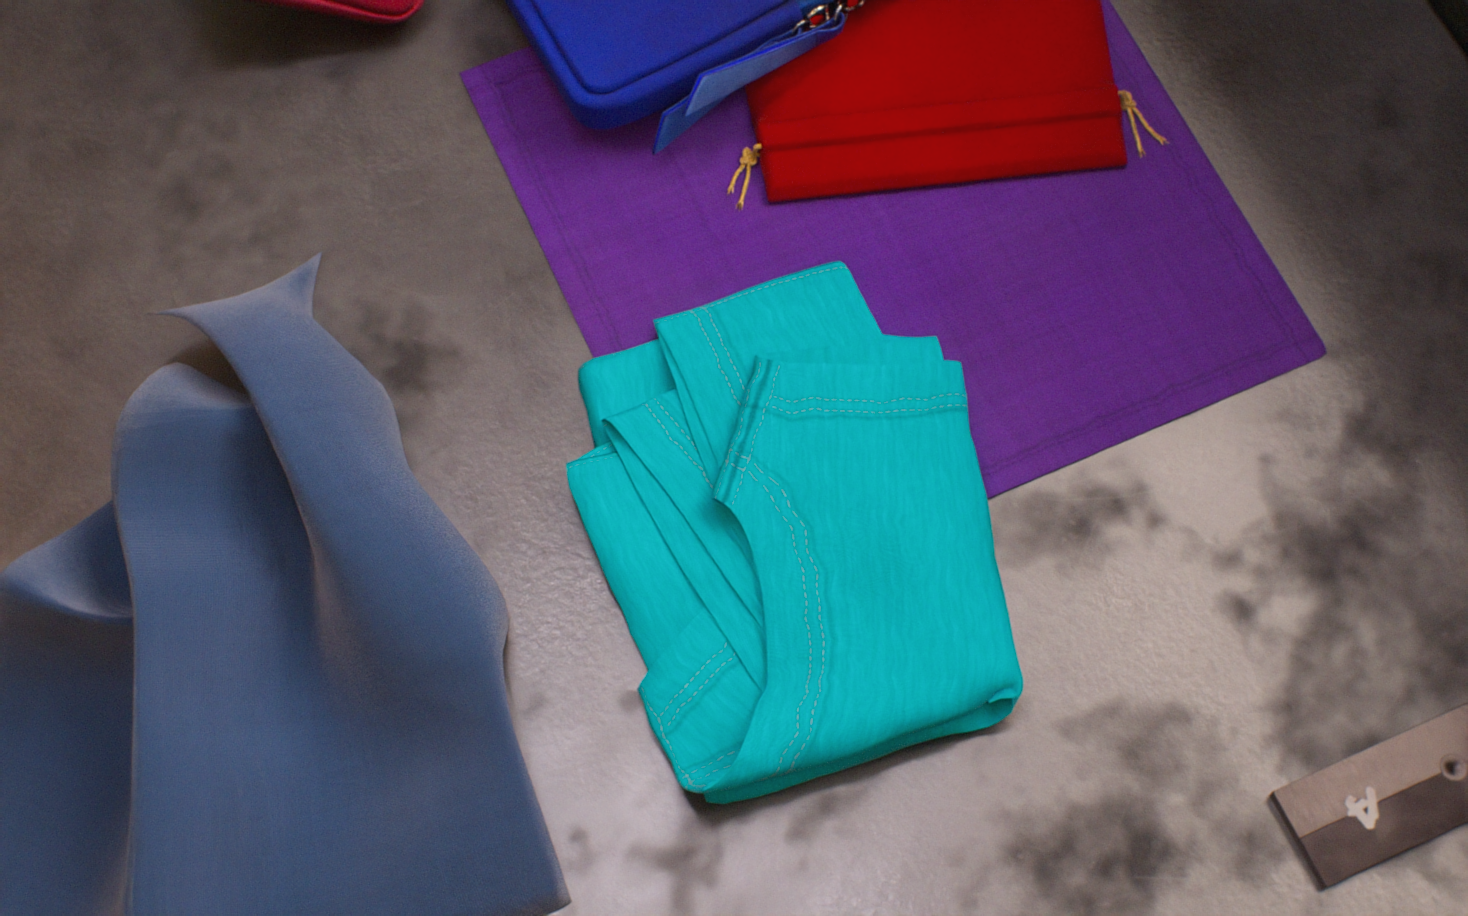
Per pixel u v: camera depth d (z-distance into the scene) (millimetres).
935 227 876
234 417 787
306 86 907
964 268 868
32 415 848
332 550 773
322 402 795
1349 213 878
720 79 859
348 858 772
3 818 783
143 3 924
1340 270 868
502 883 762
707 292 866
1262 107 899
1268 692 799
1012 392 846
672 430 830
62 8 924
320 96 905
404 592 770
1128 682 801
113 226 881
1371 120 896
